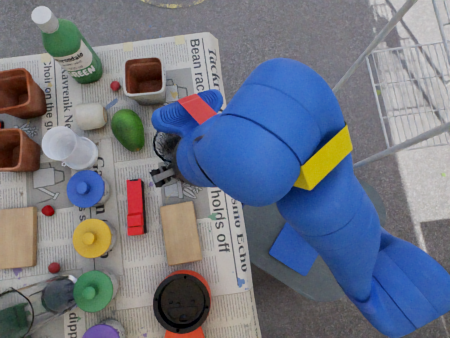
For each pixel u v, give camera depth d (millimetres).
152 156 712
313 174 206
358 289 313
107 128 724
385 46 1532
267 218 1095
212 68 750
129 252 676
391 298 355
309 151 201
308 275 1061
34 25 1554
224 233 683
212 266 671
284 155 185
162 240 680
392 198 1404
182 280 631
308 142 196
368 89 1494
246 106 193
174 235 666
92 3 1574
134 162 710
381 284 364
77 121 669
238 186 189
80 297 609
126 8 1569
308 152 200
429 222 1386
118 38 1541
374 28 1548
